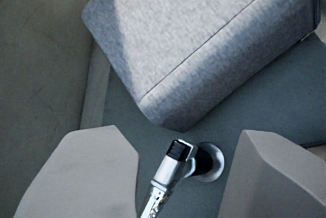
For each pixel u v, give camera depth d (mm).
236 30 339
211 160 441
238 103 465
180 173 355
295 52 442
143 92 374
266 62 413
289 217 80
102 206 62
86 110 580
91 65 590
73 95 560
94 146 88
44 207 61
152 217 337
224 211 125
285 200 81
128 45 395
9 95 441
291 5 329
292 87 437
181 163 346
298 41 429
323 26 431
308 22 381
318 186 76
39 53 483
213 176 459
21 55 453
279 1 327
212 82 367
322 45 428
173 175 340
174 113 380
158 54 373
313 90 425
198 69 352
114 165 77
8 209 454
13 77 444
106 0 424
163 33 375
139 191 511
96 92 576
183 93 363
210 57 348
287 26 357
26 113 470
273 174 84
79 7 556
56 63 517
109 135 95
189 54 356
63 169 75
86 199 64
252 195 94
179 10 370
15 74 447
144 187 509
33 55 473
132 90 381
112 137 94
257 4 332
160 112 371
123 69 392
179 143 343
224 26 344
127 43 396
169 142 502
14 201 463
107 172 74
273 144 99
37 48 479
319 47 430
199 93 372
